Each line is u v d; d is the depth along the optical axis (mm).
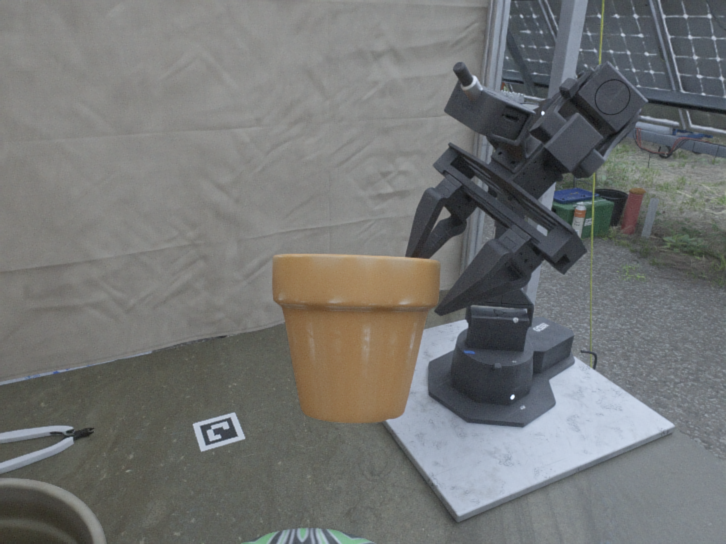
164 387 918
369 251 1149
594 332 2474
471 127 357
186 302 1017
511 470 743
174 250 967
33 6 742
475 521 683
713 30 3382
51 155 820
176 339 1036
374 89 1008
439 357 975
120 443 795
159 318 1002
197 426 831
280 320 1116
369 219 1117
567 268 403
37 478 732
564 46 1252
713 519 692
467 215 481
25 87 774
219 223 976
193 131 898
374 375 410
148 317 990
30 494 453
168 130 884
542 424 830
